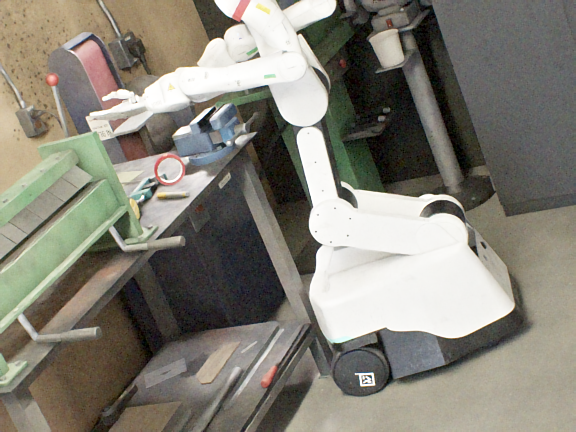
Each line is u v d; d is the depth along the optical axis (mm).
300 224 5471
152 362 4184
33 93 4396
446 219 3742
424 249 3760
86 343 4425
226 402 3687
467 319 3732
